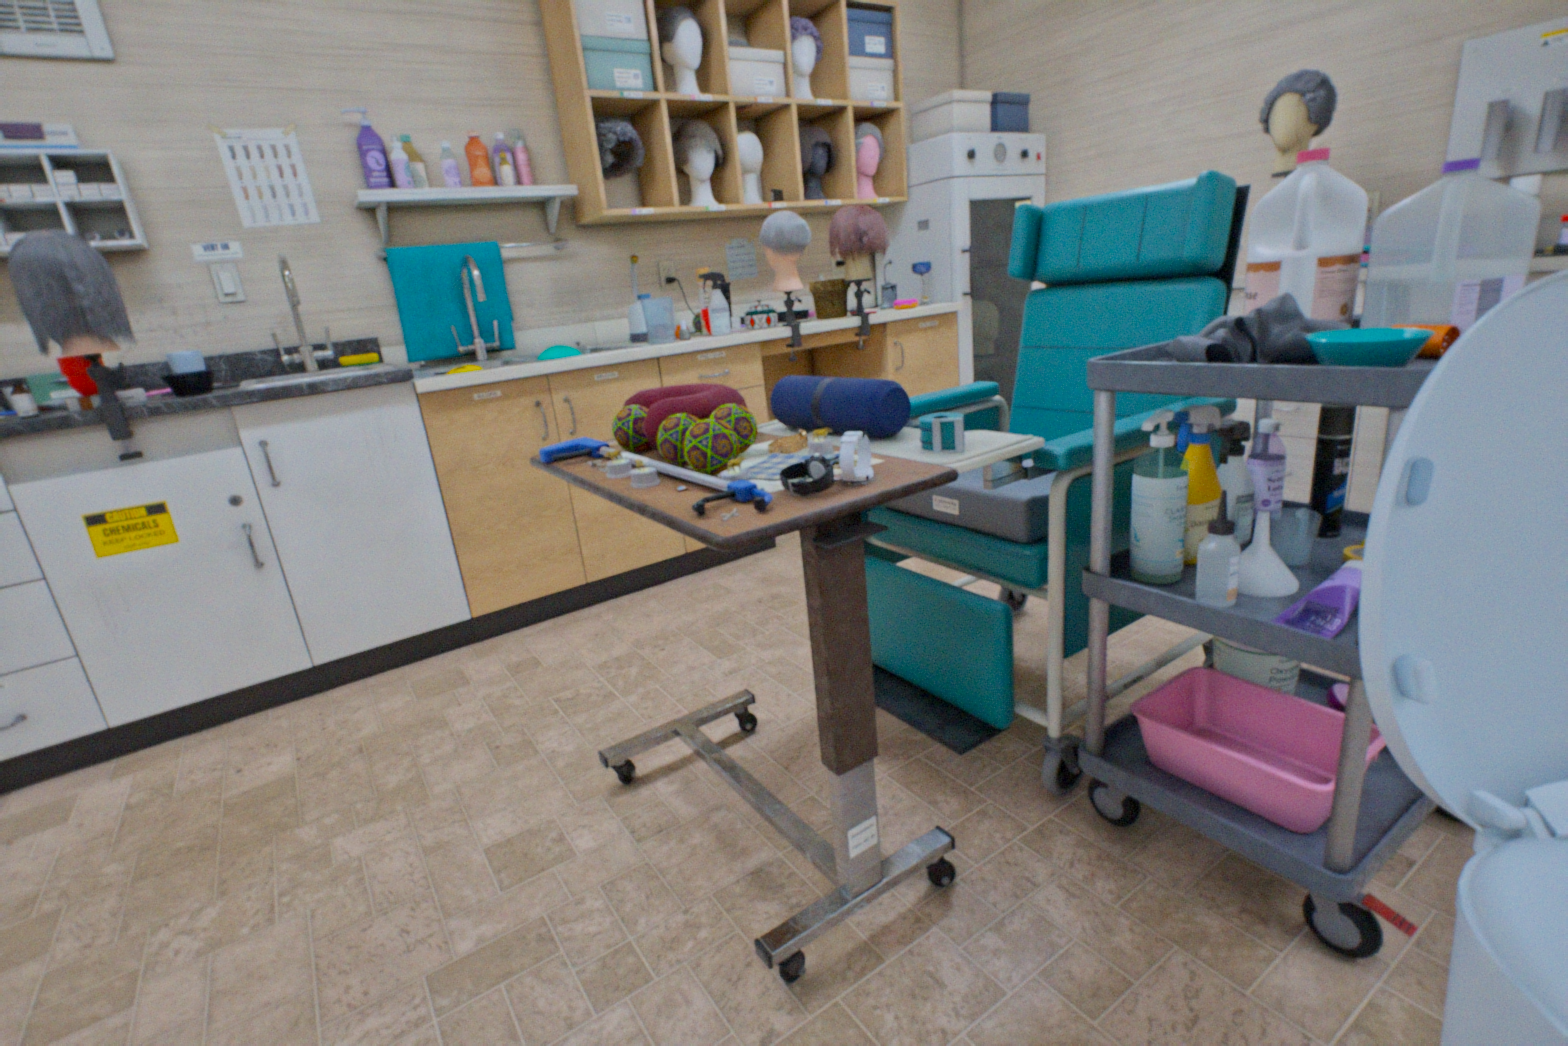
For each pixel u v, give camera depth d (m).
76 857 1.641
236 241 2.369
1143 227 1.649
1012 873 1.327
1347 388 0.886
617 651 2.330
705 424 1.149
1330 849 1.048
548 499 2.498
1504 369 0.611
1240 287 2.627
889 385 1.347
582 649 2.369
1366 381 0.869
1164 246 1.613
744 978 1.182
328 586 2.192
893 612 1.688
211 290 2.360
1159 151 3.118
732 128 2.893
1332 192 1.197
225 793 1.816
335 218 2.498
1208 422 1.262
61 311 1.680
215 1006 1.235
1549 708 0.655
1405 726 0.661
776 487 1.070
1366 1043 0.992
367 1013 1.192
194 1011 1.230
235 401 1.961
